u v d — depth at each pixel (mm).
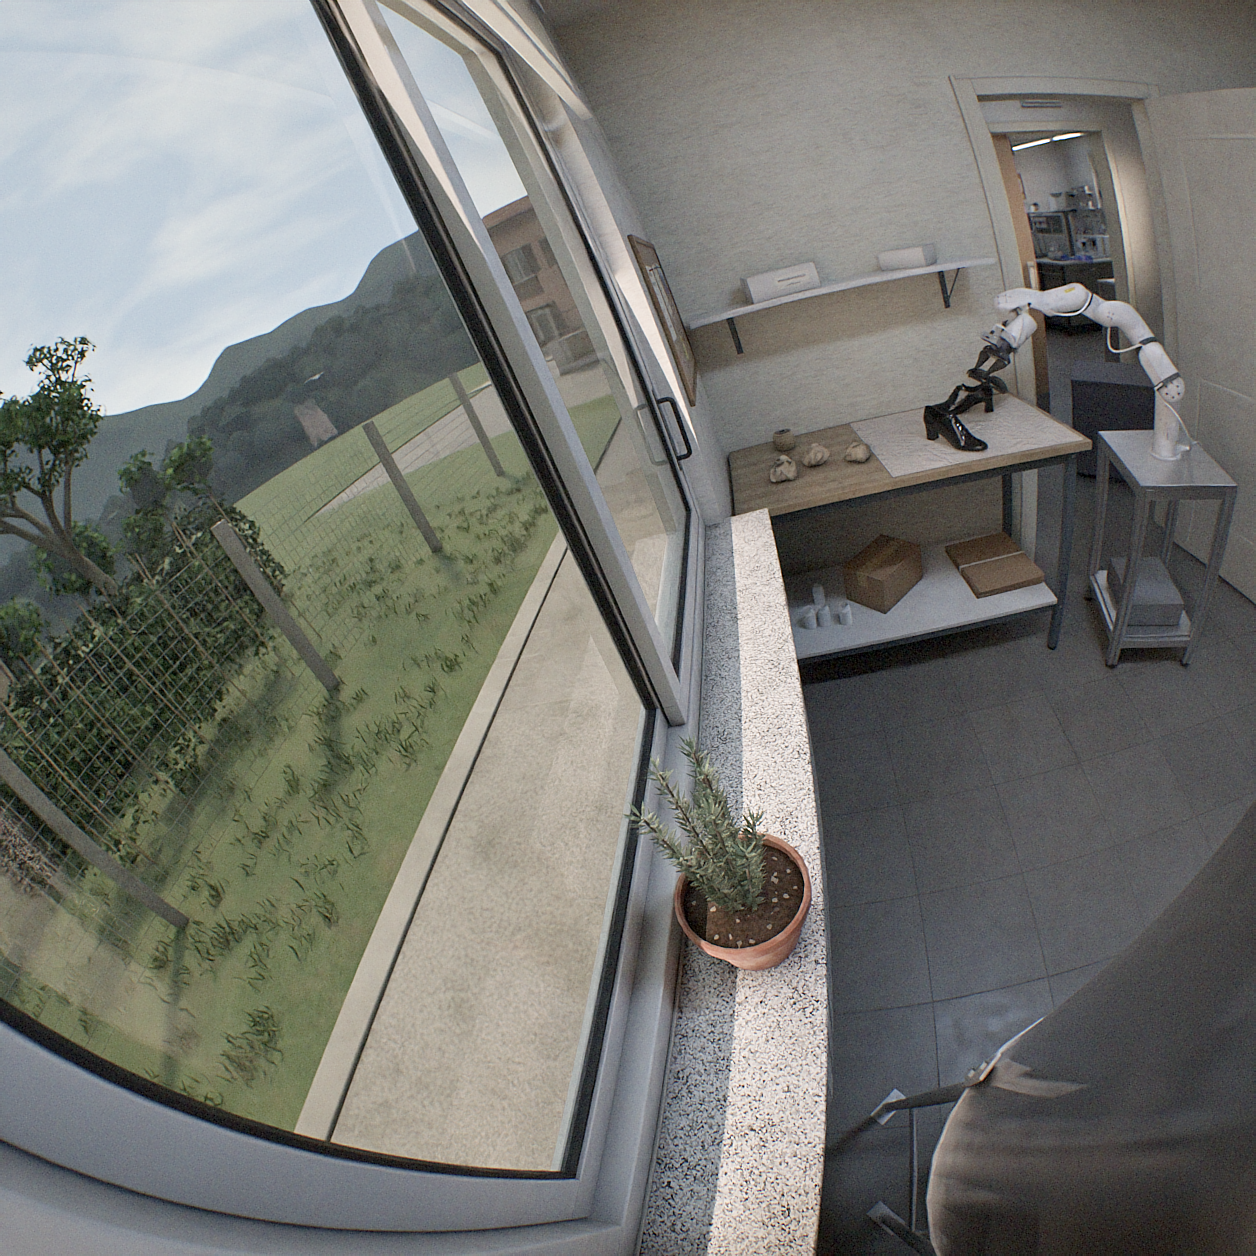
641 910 546
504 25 393
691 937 444
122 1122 84
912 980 1077
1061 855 1110
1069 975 852
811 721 1958
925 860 1334
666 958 499
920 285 1516
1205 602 1102
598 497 601
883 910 1277
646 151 1432
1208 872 107
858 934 1255
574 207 871
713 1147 347
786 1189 288
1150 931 145
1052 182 6252
